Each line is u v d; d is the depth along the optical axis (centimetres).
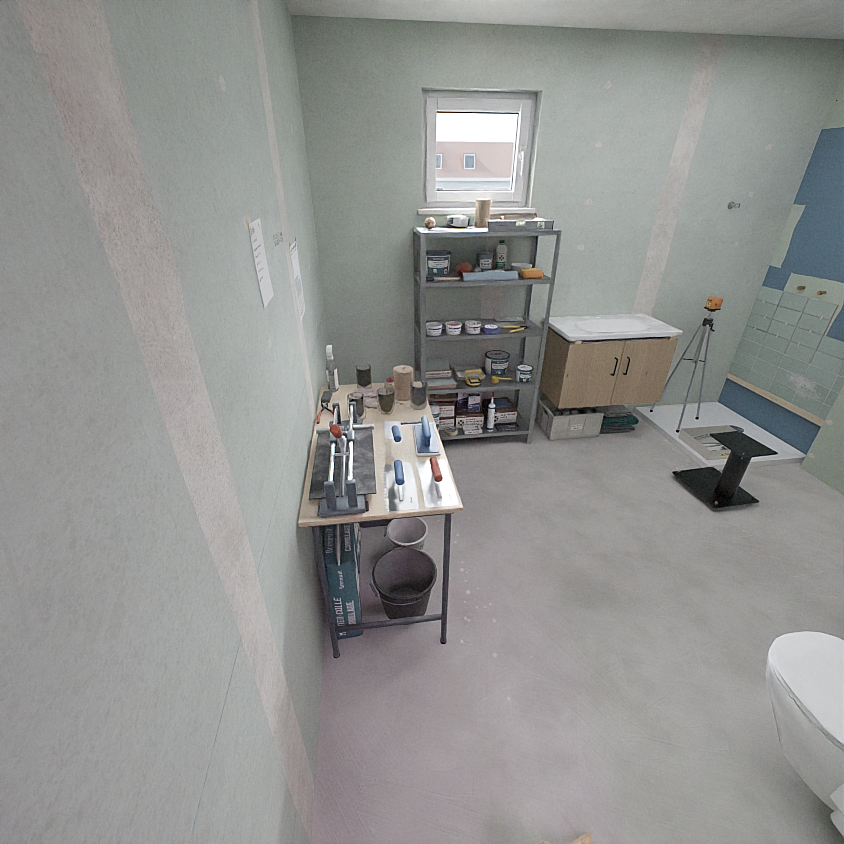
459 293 300.3
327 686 168.6
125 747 43.0
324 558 166.8
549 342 311.4
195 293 69.0
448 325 274.0
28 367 34.0
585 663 176.5
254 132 118.8
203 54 80.8
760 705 162.2
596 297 315.7
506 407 326.9
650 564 222.4
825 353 286.5
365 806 136.0
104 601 41.3
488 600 203.3
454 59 236.2
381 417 200.1
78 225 41.3
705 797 137.9
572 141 263.7
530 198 277.3
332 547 171.4
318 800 137.4
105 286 45.0
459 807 135.8
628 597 204.6
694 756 147.8
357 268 282.9
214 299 77.6
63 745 34.9
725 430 330.8
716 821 132.7
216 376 75.9
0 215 32.4
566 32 237.2
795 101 269.9
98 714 39.4
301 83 232.3
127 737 43.4
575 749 149.7
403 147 253.2
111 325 45.6
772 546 233.3
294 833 109.3
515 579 214.0
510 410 324.6
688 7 210.0
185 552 59.2
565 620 193.9
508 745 150.8
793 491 274.9
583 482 283.5
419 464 166.3
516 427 322.8
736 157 281.4
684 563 222.9
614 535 240.7
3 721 29.7
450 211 270.9
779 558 225.8
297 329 170.2
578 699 164.2
